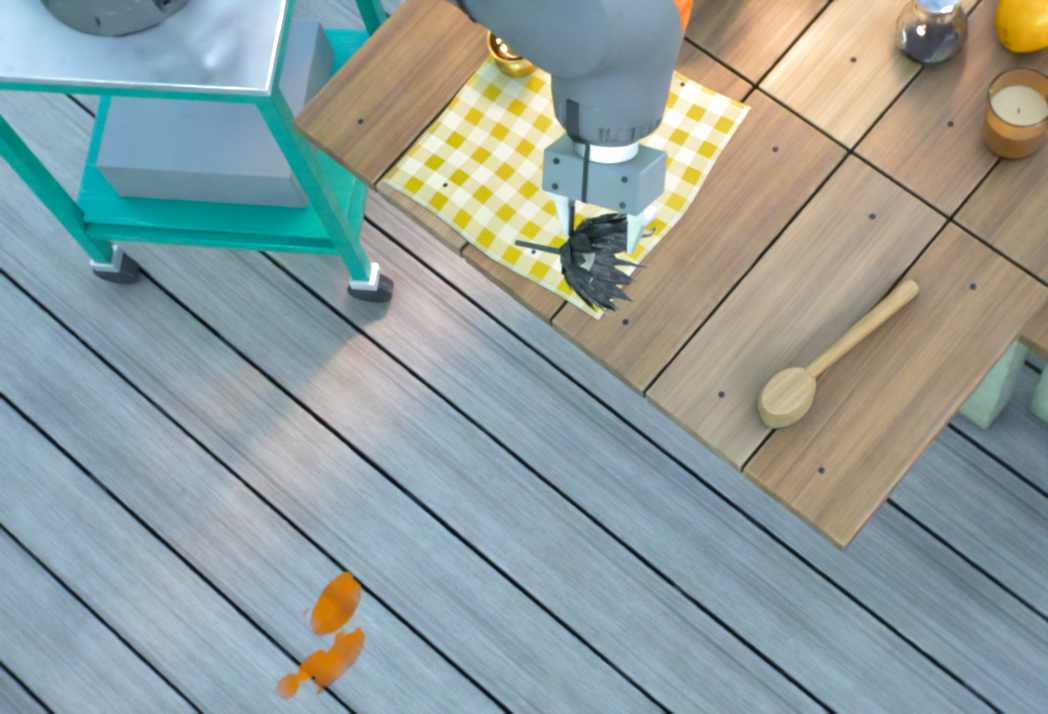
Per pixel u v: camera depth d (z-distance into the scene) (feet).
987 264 6.296
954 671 8.219
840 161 6.508
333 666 8.588
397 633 8.606
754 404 6.230
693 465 8.707
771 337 6.305
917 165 6.456
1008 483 8.484
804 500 6.093
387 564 8.729
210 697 8.614
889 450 6.114
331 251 8.624
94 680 8.715
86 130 9.776
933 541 8.434
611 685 8.394
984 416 8.421
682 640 8.424
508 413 8.917
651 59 4.903
